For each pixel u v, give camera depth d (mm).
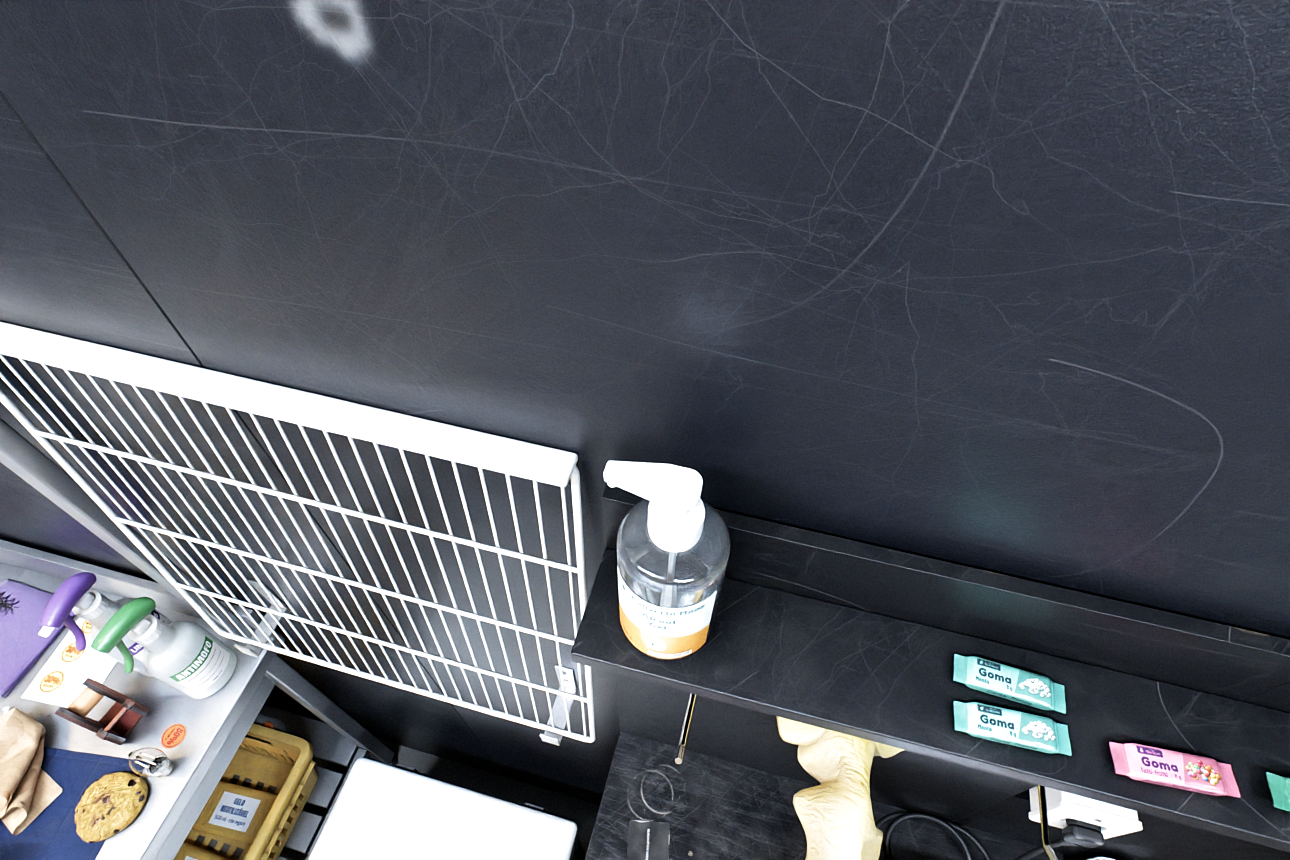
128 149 359
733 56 247
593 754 1224
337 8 270
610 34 252
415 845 1238
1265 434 316
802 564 476
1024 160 249
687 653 464
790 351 351
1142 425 330
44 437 653
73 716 928
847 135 258
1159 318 284
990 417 351
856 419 377
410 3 261
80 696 952
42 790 945
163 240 410
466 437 478
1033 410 340
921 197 270
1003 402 341
